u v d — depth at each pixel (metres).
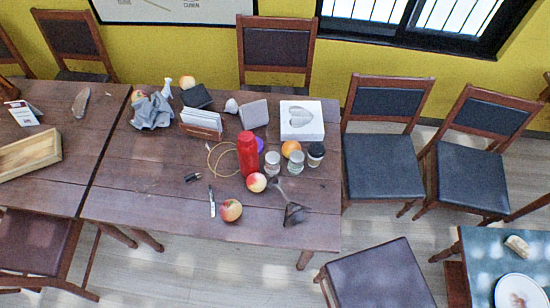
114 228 1.449
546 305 1.135
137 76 2.130
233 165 1.188
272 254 1.748
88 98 1.364
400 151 1.675
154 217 1.072
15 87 1.367
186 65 1.997
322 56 1.817
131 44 1.871
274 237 1.043
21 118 1.248
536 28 1.426
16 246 1.282
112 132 1.292
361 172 1.604
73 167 1.173
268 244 1.030
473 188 1.554
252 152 1.007
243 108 1.172
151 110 1.213
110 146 1.228
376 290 1.219
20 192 1.109
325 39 1.711
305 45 1.602
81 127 1.280
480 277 1.225
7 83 1.315
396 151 1.674
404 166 1.624
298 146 1.157
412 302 1.189
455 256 1.728
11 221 1.344
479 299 1.177
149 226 1.054
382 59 1.773
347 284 1.234
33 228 1.331
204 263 1.714
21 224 1.339
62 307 1.550
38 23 1.644
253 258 1.735
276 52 1.648
